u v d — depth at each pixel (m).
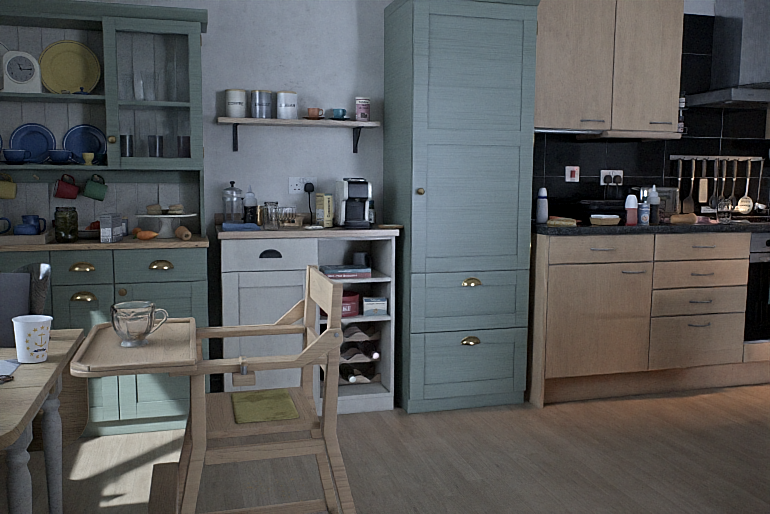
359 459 2.814
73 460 2.783
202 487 2.551
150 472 2.677
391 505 2.421
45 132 3.193
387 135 3.579
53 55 3.164
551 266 3.365
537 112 3.542
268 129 3.507
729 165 4.271
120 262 2.958
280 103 3.390
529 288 3.513
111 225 2.929
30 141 3.180
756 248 3.684
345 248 3.651
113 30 3.016
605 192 4.058
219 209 3.486
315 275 1.831
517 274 3.402
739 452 2.905
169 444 2.957
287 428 1.640
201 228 3.201
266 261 3.136
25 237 2.855
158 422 3.102
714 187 4.188
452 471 2.705
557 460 2.815
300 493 2.509
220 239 3.115
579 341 3.454
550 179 3.952
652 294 3.542
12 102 3.156
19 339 1.465
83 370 1.431
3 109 3.149
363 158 3.656
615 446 2.965
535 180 3.928
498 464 2.773
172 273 3.021
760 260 3.699
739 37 3.935
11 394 1.270
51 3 2.928
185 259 3.029
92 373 1.426
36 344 1.473
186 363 1.475
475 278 3.342
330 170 3.616
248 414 1.694
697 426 3.209
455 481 2.616
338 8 3.533
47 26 3.134
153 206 3.127
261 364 1.551
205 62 3.389
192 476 1.550
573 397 3.563
